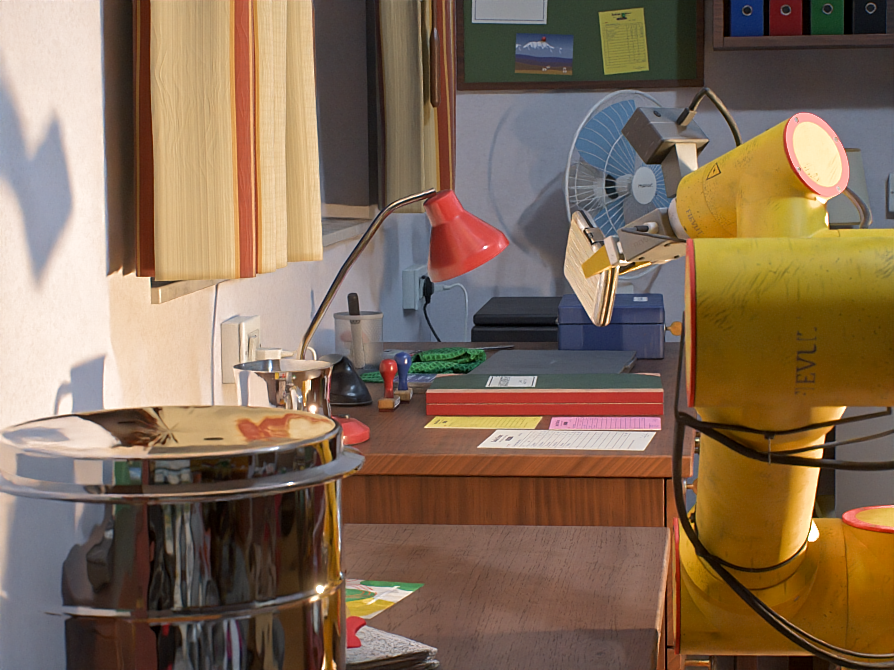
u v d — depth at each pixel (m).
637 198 4.581
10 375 2.039
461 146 4.934
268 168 2.455
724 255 1.444
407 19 3.843
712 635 1.794
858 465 1.544
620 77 4.861
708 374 1.434
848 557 1.782
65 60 2.211
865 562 1.779
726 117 2.000
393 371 3.057
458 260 2.776
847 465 1.539
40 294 2.129
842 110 4.818
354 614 1.944
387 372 3.055
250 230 2.394
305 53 2.585
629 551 2.208
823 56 4.811
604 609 1.953
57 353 2.183
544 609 1.956
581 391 2.991
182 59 2.345
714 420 1.513
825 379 1.432
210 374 2.836
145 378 2.516
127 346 2.440
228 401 2.940
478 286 4.962
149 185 2.403
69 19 2.225
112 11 2.382
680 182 1.964
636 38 4.847
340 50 4.092
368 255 4.107
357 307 3.459
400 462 2.675
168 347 2.621
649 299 3.755
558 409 2.988
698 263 1.439
